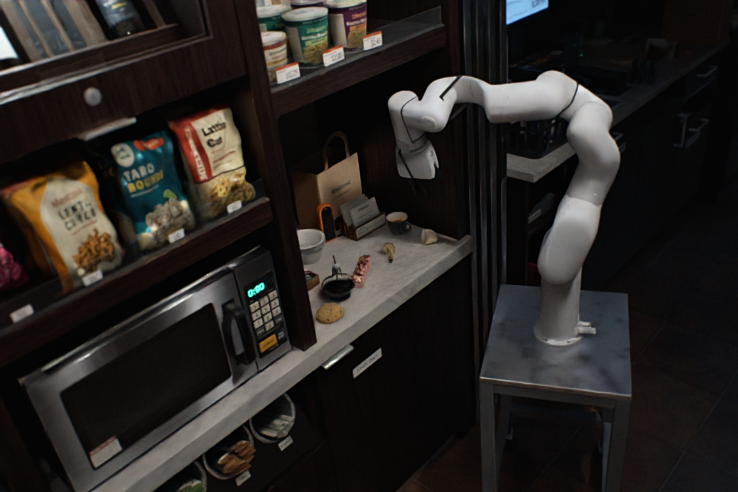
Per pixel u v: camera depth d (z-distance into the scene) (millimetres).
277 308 1492
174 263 1249
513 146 2257
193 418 1424
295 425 1689
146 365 1283
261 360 1507
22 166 1146
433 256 1876
